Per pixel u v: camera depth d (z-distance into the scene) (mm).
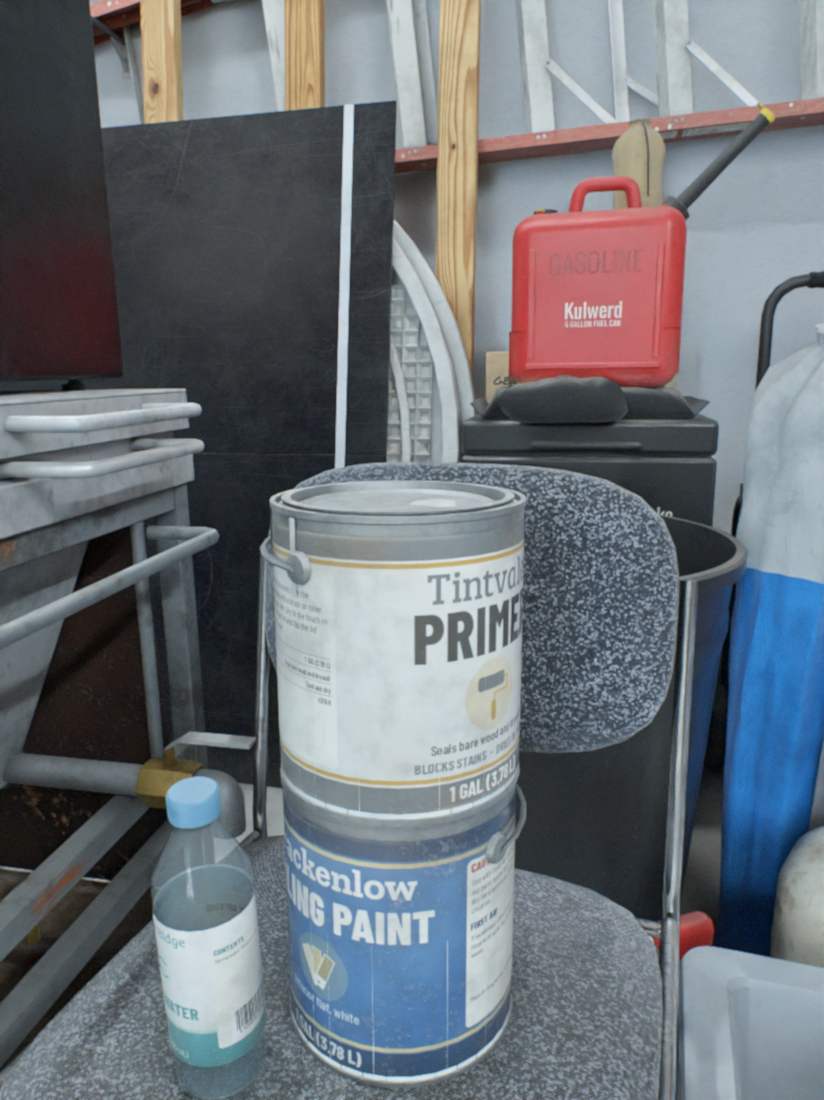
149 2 1937
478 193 2055
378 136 1729
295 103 1891
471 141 1814
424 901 507
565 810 1003
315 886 526
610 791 1009
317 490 574
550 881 769
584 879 1042
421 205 2090
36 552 736
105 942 1038
